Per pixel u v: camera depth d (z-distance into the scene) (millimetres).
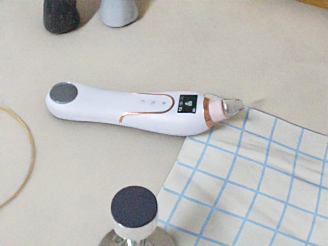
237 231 382
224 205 405
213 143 459
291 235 370
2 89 538
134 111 469
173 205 411
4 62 571
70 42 590
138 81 534
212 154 449
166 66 548
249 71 530
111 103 479
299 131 458
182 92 475
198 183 426
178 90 519
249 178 424
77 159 461
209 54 556
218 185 422
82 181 442
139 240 328
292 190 406
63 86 501
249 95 504
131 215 297
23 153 471
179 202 413
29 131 491
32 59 572
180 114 453
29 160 464
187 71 539
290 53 545
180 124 450
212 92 512
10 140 484
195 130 452
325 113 472
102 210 416
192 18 607
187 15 612
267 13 603
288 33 572
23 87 539
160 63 552
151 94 481
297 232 372
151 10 624
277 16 597
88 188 435
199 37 580
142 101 475
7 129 495
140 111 467
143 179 438
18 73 556
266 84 513
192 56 556
